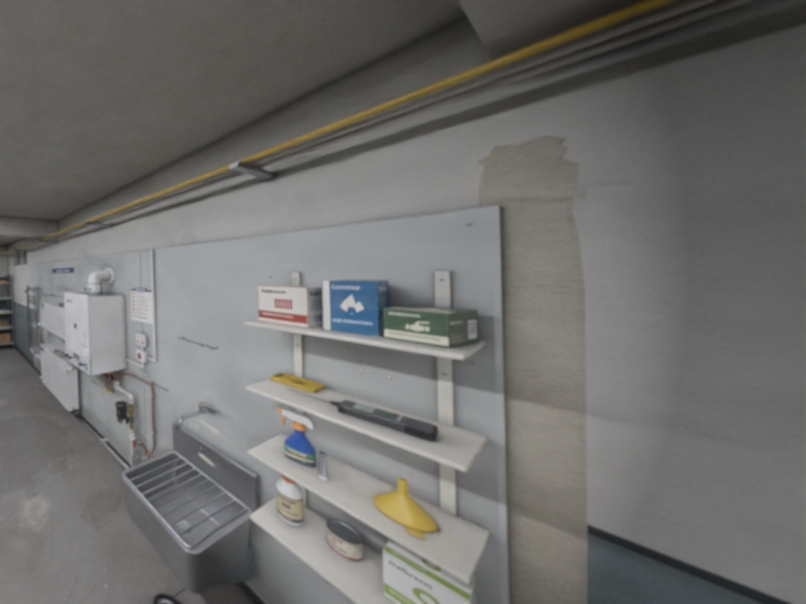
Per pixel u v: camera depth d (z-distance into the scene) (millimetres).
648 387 493
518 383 604
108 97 927
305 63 790
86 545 1416
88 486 1808
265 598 1101
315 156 922
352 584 715
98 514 1597
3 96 912
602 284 524
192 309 1385
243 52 746
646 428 495
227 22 655
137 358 1749
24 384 3501
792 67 403
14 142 1231
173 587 1221
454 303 668
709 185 449
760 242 422
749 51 424
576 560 554
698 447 461
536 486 589
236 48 732
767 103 416
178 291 1465
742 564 438
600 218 524
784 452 413
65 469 1968
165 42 709
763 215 420
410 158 735
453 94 583
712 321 450
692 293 461
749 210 427
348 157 847
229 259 1195
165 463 1443
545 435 579
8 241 4898
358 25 669
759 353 424
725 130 438
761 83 418
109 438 2159
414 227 721
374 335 687
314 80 861
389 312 653
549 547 579
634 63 494
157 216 1617
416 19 656
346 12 635
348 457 856
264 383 939
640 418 499
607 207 518
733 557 442
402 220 739
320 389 874
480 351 637
